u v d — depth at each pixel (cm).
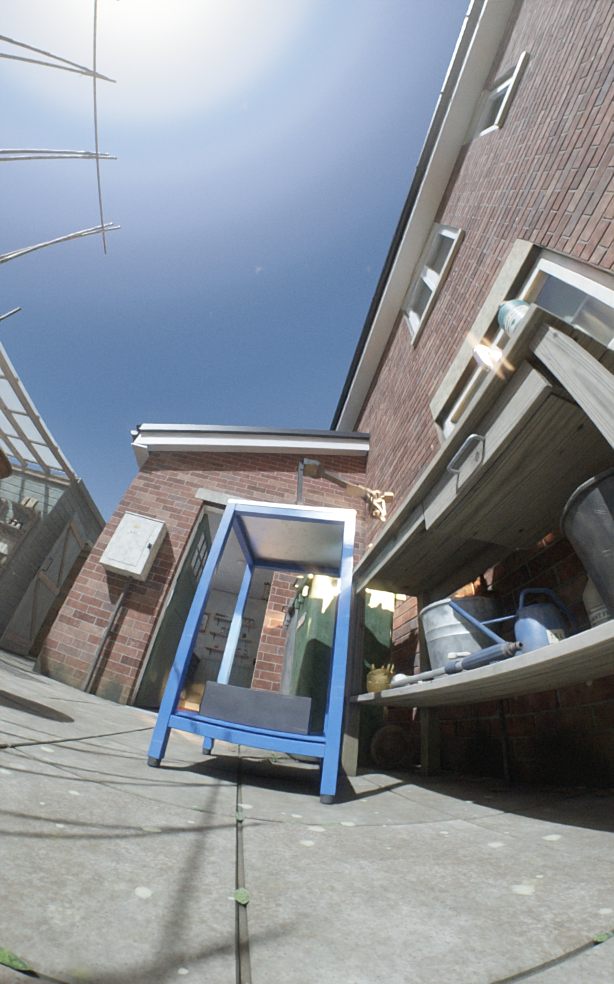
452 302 220.8
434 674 66.2
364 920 15.6
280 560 143.3
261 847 29.2
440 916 15.5
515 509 75.1
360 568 133.4
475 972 8.6
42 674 178.4
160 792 42.0
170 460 342.6
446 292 236.5
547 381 50.2
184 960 9.1
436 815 46.4
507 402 60.2
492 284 161.3
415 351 295.5
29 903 9.0
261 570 505.1
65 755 43.0
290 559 141.3
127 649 211.2
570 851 23.3
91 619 216.8
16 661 193.6
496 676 45.4
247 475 354.2
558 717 68.3
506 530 82.4
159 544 271.5
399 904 18.0
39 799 23.7
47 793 26.1
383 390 400.2
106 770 43.9
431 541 111.5
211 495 324.7
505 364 58.4
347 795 62.9
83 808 26.4
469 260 198.7
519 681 50.9
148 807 34.0
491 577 121.0
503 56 143.5
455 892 19.2
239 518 118.1
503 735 78.0
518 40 118.4
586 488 45.3
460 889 19.7
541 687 61.5
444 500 80.1
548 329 48.0
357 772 98.4
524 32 108.7
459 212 228.4
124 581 245.0
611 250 75.7
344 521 107.8
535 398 51.4
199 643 530.3
